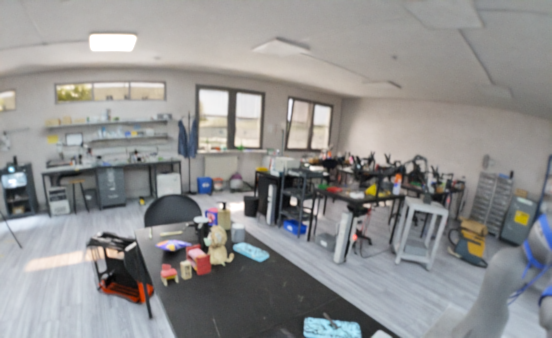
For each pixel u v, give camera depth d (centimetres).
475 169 418.3
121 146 456.4
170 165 521.1
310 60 360.8
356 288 232.0
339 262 277.4
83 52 285.4
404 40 212.5
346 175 673.6
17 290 188.1
